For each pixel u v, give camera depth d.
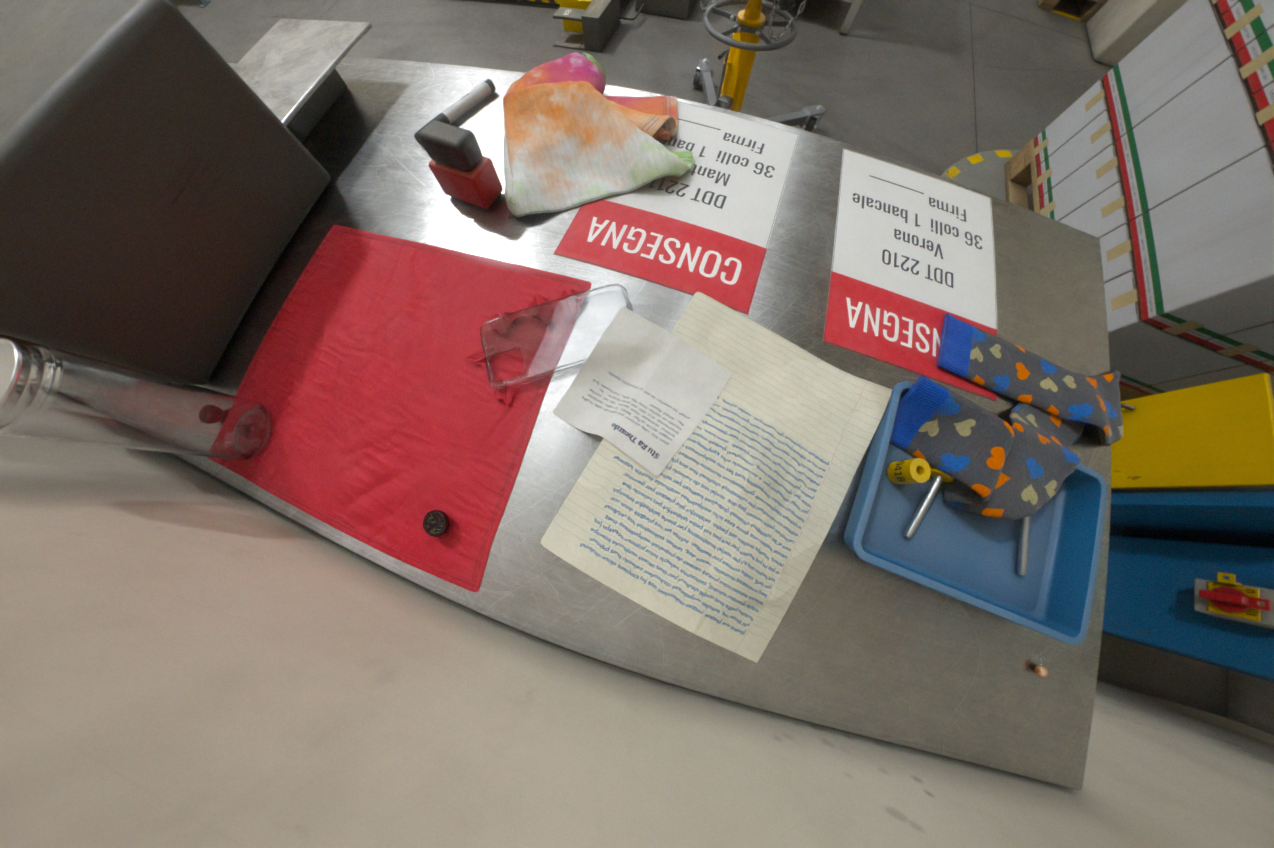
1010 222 0.368
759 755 0.210
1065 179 1.089
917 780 0.217
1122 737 0.429
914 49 1.707
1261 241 0.587
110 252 0.233
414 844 0.099
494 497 0.309
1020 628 0.272
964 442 0.276
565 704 0.211
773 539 0.282
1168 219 0.761
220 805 0.086
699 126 0.401
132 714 0.098
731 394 0.319
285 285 0.366
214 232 0.299
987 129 1.559
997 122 1.572
